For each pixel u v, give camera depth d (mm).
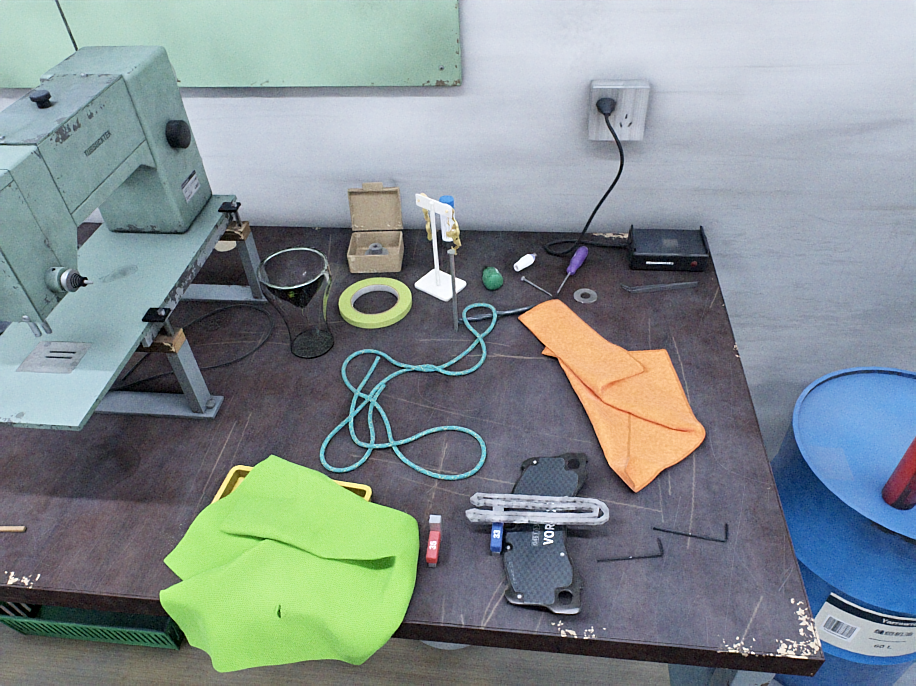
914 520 1059
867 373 1294
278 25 1061
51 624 1314
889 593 1127
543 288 1129
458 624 714
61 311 870
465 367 999
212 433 928
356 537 765
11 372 788
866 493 1099
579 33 1035
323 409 951
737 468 842
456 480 850
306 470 828
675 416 894
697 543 769
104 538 813
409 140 1185
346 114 1166
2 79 1177
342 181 1255
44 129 720
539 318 1059
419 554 776
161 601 750
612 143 1146
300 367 1017
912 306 1295
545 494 811
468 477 853
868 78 1031
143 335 834
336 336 1065
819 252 1240
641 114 1073
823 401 1248
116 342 819
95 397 751
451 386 972
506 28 1042
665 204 1211
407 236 1265
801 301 1316
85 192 775
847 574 1151
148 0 1058
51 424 724
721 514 795
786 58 1025
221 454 900
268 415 948
